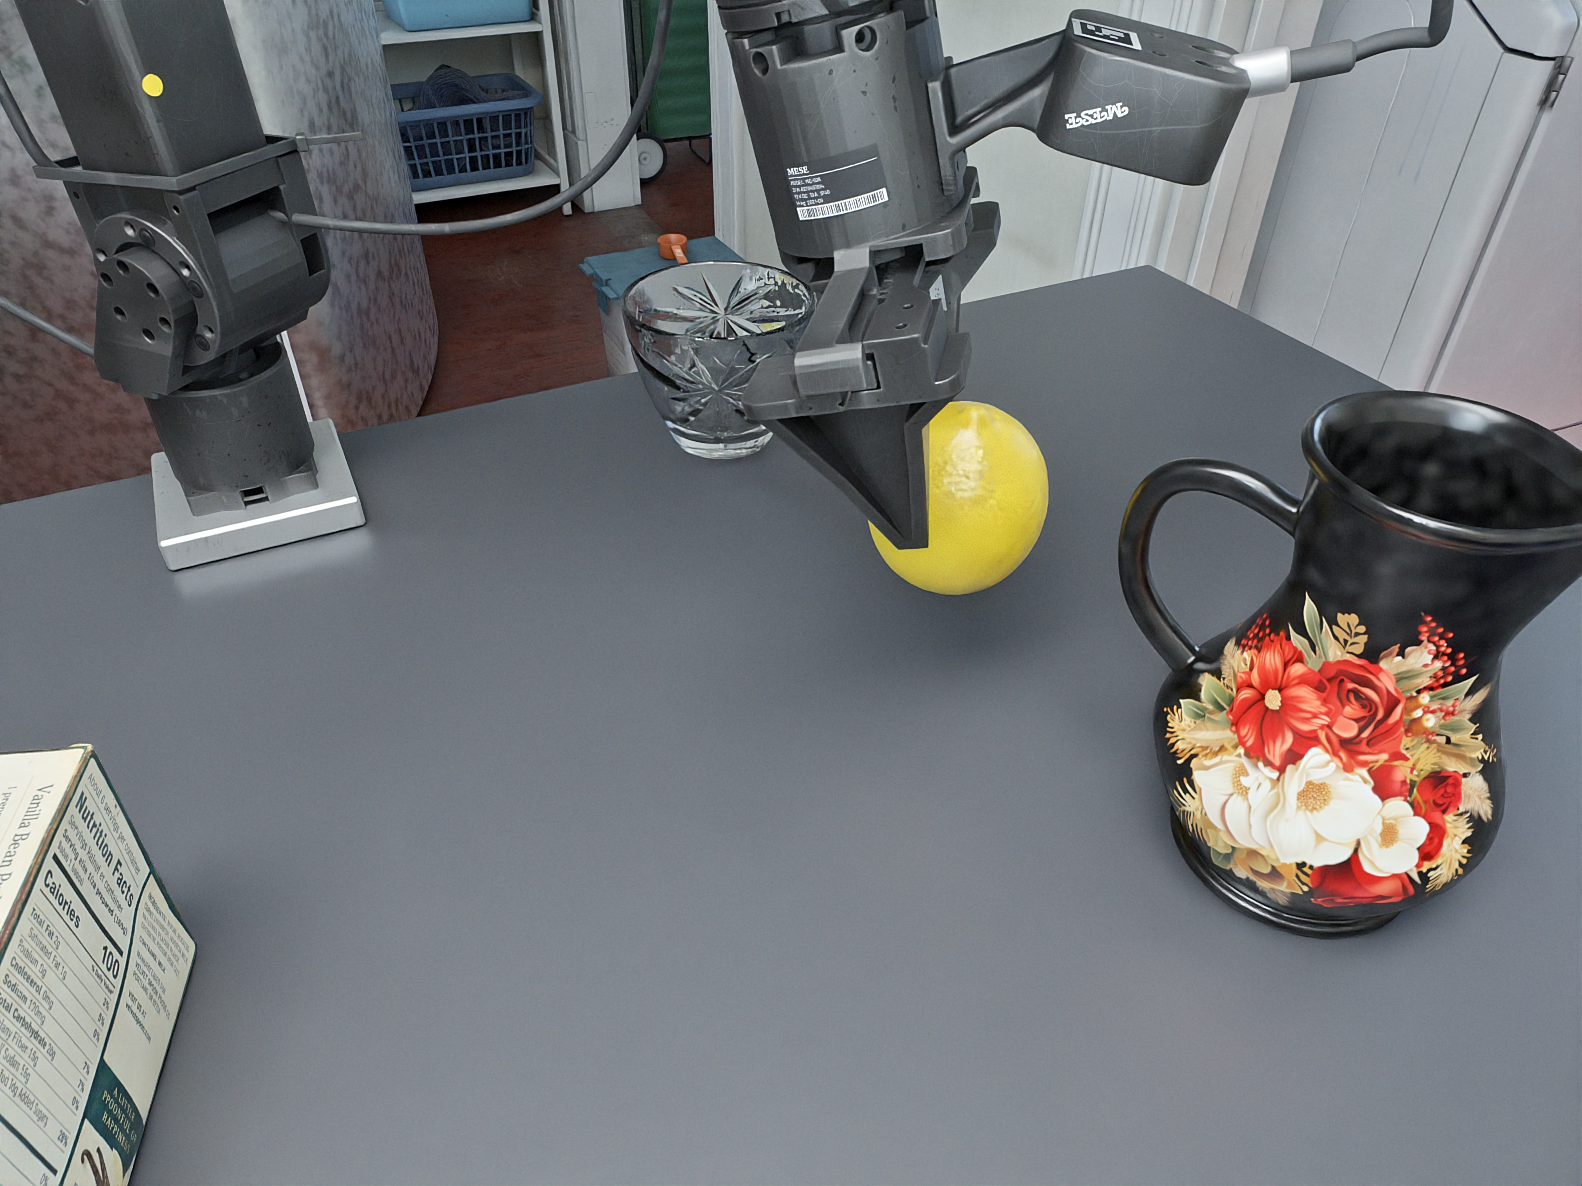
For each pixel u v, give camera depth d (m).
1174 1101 0.296
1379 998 0.321
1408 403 0.299
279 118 1.568
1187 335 0.677
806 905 0.344
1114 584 0.477
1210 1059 0.305
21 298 1.656
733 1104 0.294
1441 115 1.295
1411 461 0.304
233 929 0.336
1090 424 0.588
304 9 1.622
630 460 0.555
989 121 0.287
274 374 0.470
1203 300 0.719
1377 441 0.302
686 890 0.349
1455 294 1.343
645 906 0.344
